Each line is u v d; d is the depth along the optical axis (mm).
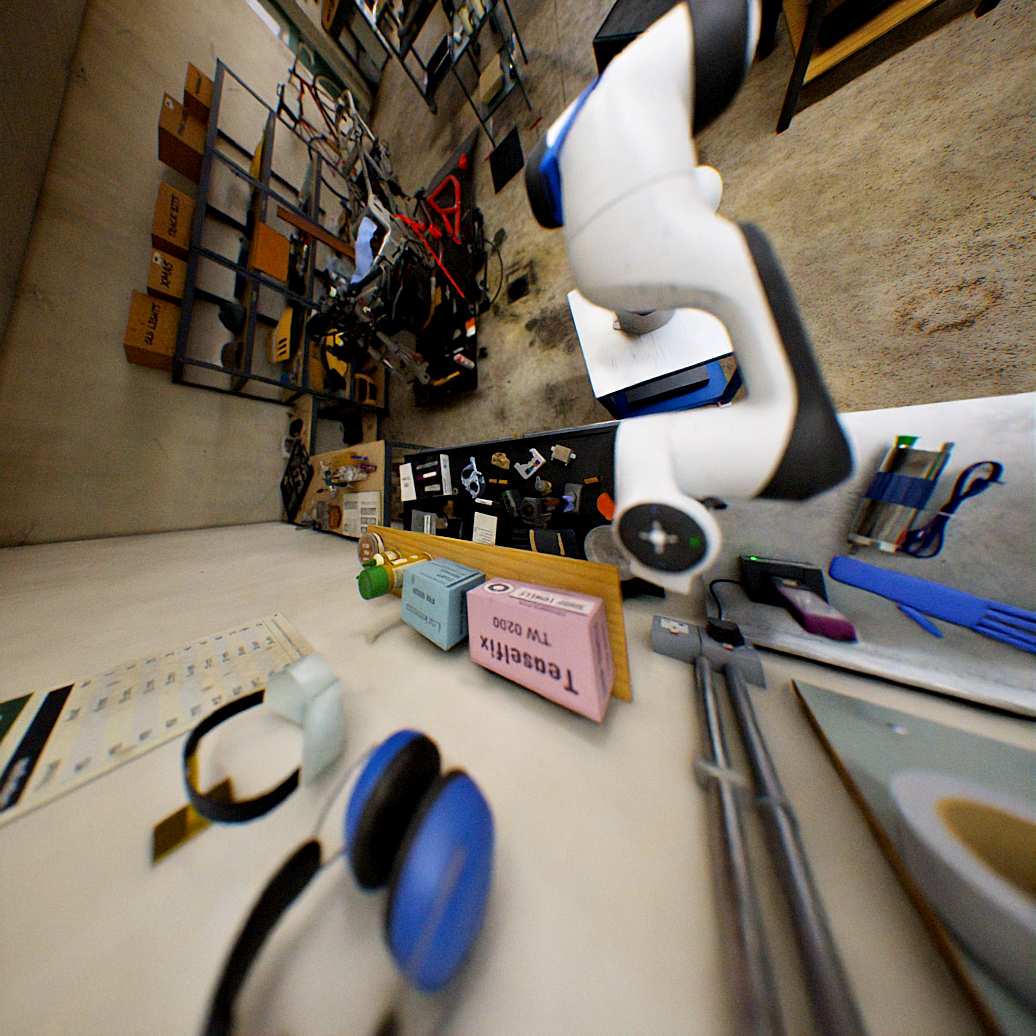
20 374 1655
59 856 237
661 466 261
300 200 2818
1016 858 183
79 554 1366
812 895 194
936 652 420
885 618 452
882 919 197
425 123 3137
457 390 2055
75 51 1961
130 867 229
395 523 2371
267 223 2846
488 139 2390
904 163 944
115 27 2131
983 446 411
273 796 248
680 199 216
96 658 516
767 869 223
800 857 214
